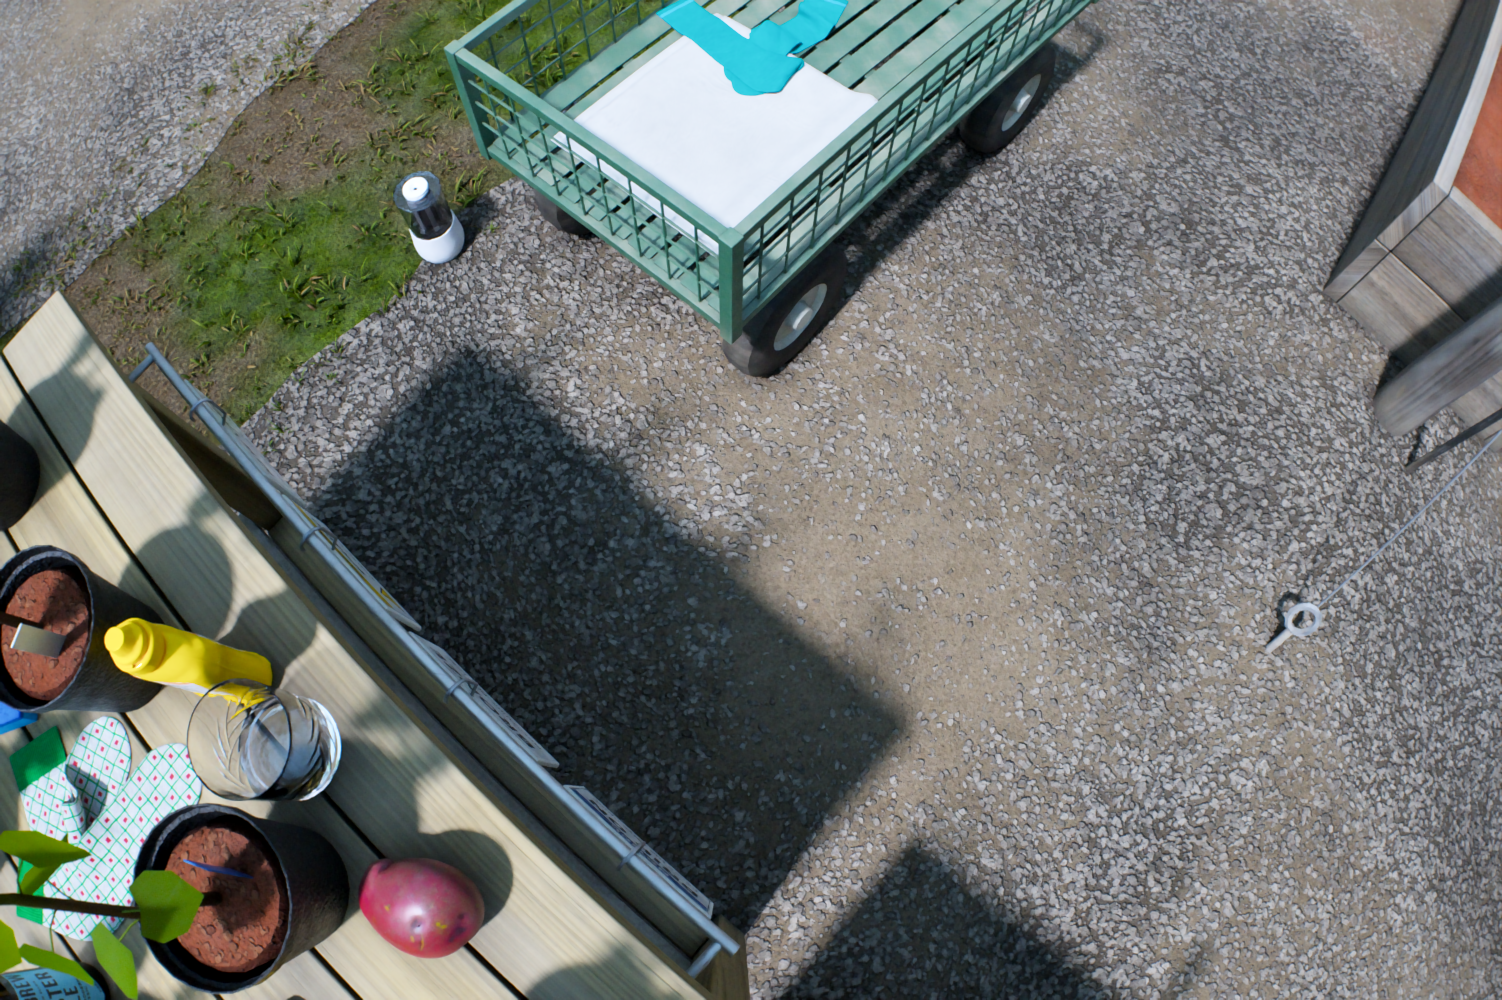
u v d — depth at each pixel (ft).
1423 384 4.555
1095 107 5.697
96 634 1.762
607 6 5.890
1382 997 3.987
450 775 2.082
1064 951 4.116
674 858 4.236
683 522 4.742
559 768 4.352
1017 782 4.372
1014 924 4.158
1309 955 4.080
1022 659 4.560
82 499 2.266
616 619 4.582
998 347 5.093
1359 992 4.004
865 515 4.774
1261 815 4.317
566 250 5.229
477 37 3.594
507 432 4.874
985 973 4.085
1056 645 4.584
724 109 4.239
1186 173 5.554
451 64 3.635
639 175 3.345
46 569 1.857
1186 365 5.100
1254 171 5.598
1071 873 4.235
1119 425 4.967
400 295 5.110
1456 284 4.425
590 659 4.518
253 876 1.647
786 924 4.151
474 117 3.951
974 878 4.227
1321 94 5.900
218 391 4.939
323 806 2.047
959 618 4.619
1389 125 5.858
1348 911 4.147
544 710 4.436
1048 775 4.383
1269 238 5.423
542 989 1.938
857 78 4.348
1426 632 4.629
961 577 4.684
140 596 2.188
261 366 4.991
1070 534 4.766
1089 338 5.131
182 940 1.599
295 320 5.044
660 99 4.251
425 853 2.024
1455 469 4.958
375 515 4.718
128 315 5.099
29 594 1.805
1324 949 4.087
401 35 5.811
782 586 4.652
